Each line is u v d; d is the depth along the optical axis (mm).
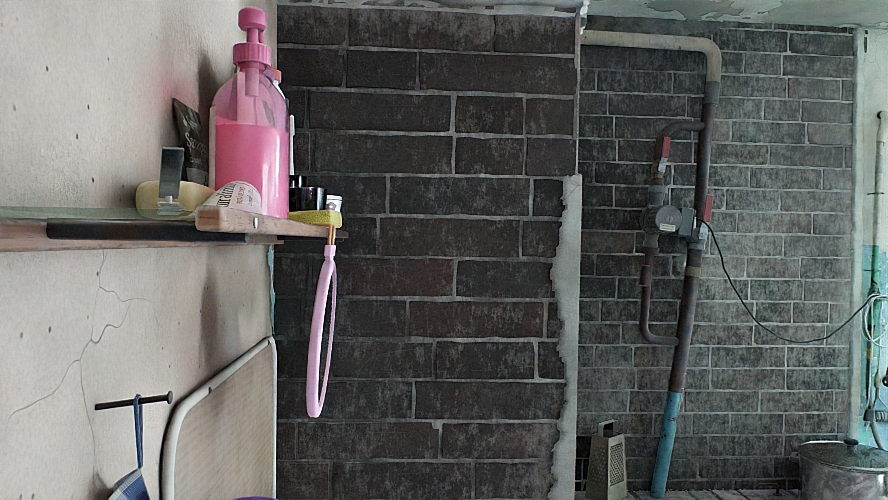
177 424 644
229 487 874
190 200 521
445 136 1233
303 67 1214
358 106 1222
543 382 1259
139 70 561
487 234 1243
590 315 2217
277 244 1220
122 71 527
